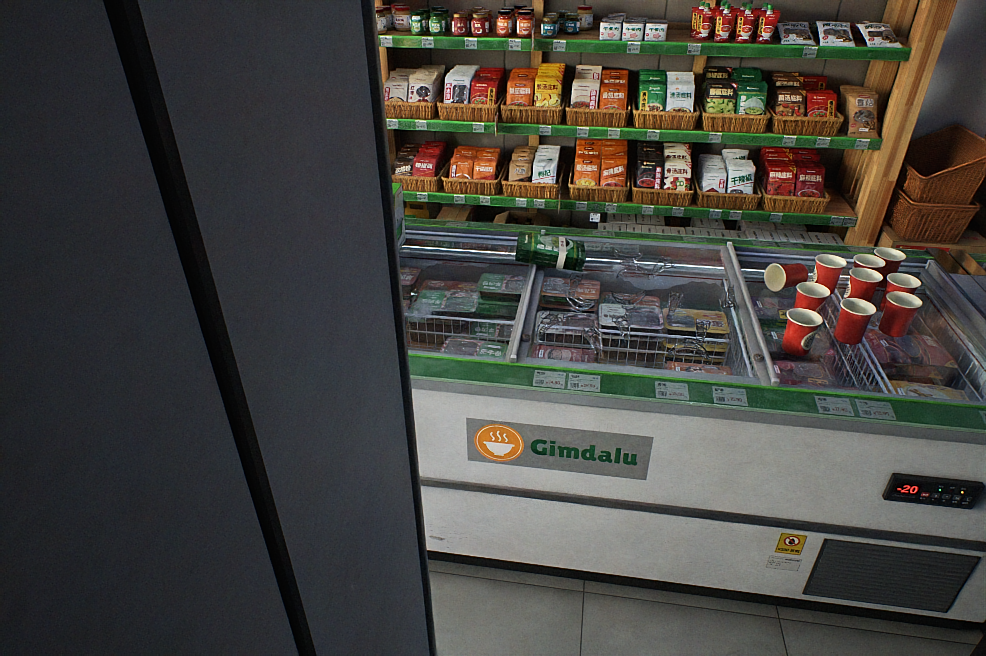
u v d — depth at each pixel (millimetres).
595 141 3564
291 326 273
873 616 1970
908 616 1946
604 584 2092
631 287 2399
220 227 215
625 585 2074
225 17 208
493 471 1849
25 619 149
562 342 2197
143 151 176
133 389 179
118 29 171
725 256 2223
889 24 3045
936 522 1694
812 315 1767
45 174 145
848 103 3079
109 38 160
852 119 3027
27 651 151
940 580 1794
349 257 333
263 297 247
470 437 1792
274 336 259
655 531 1877
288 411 277
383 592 447
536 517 1924
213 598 230
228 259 221
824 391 1595
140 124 183
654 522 1858
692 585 2024
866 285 1923
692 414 1592
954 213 2970
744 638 1936
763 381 1635
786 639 1932
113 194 166
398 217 2280
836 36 2868
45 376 149
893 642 1923
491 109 3219
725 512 1790
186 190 196
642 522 1865
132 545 184
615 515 1867
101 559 172
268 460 263
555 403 1680
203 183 204
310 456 304
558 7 3335
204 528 220
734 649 1907
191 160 197
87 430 164
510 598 2051
